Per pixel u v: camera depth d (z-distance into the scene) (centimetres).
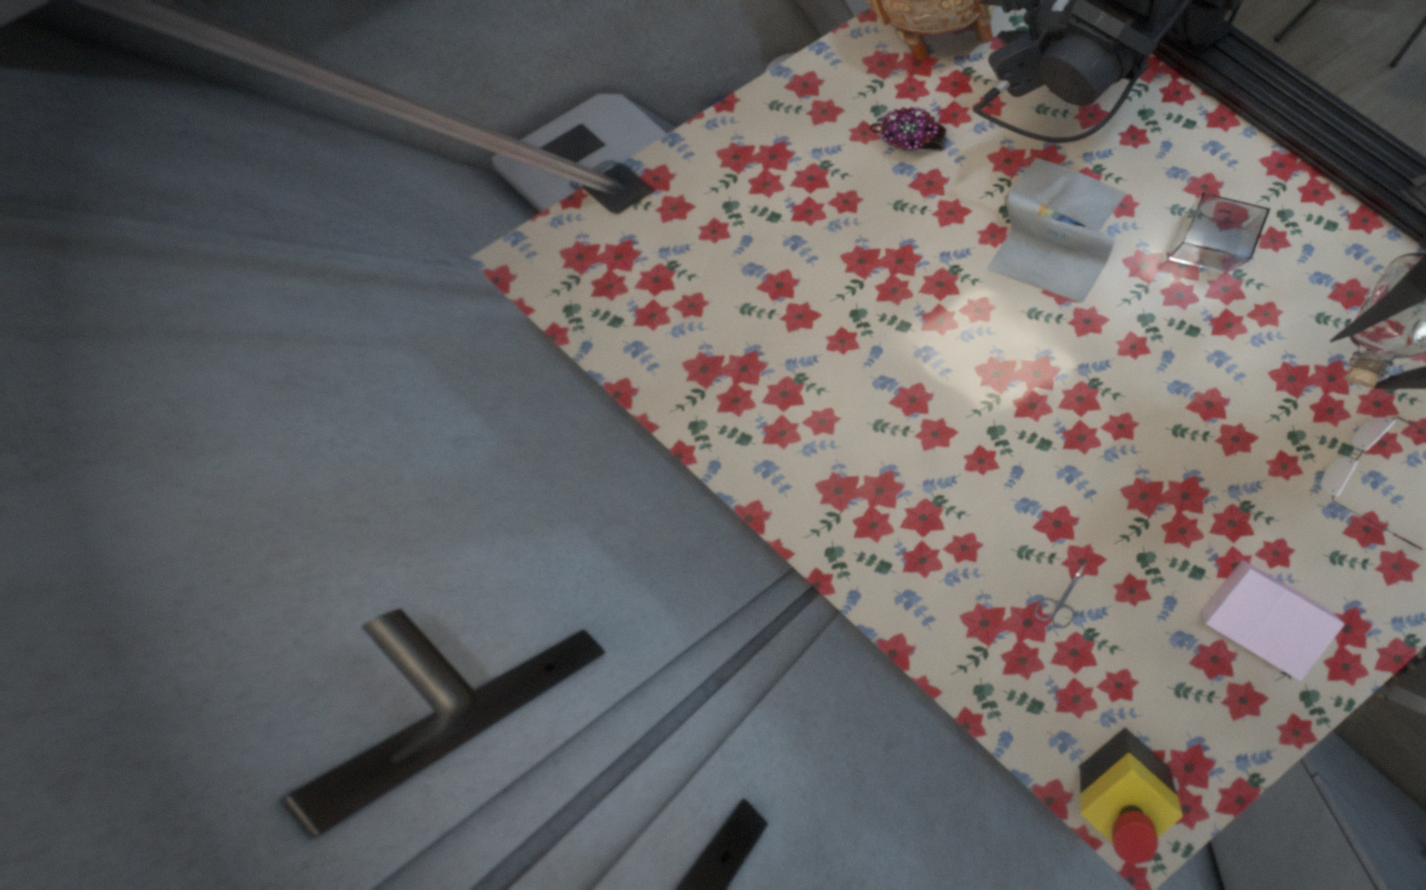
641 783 43.6
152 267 49.7
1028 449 54.0
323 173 80.5
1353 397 54.9
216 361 46.8
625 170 58.3
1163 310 56.6
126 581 33.1
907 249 57.8
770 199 58.9
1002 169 59.5
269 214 67.2
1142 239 58.0
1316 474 53.5
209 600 34.8
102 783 27.1
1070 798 48.3
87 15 68.9
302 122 87.3
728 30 126.6
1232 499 53.1
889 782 58.2
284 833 29.5
